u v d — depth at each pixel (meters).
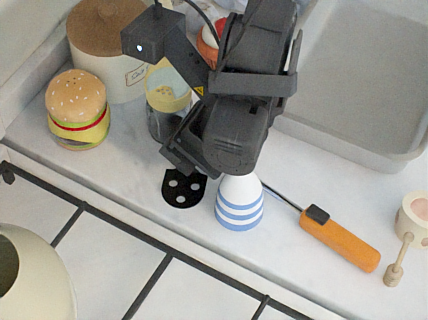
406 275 0.976
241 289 0.949
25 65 1.088
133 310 0.930
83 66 1.063
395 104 1.122
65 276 0.882
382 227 1.014
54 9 0.194
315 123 1.028
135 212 1.047
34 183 1.031
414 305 0.954
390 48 1.181
